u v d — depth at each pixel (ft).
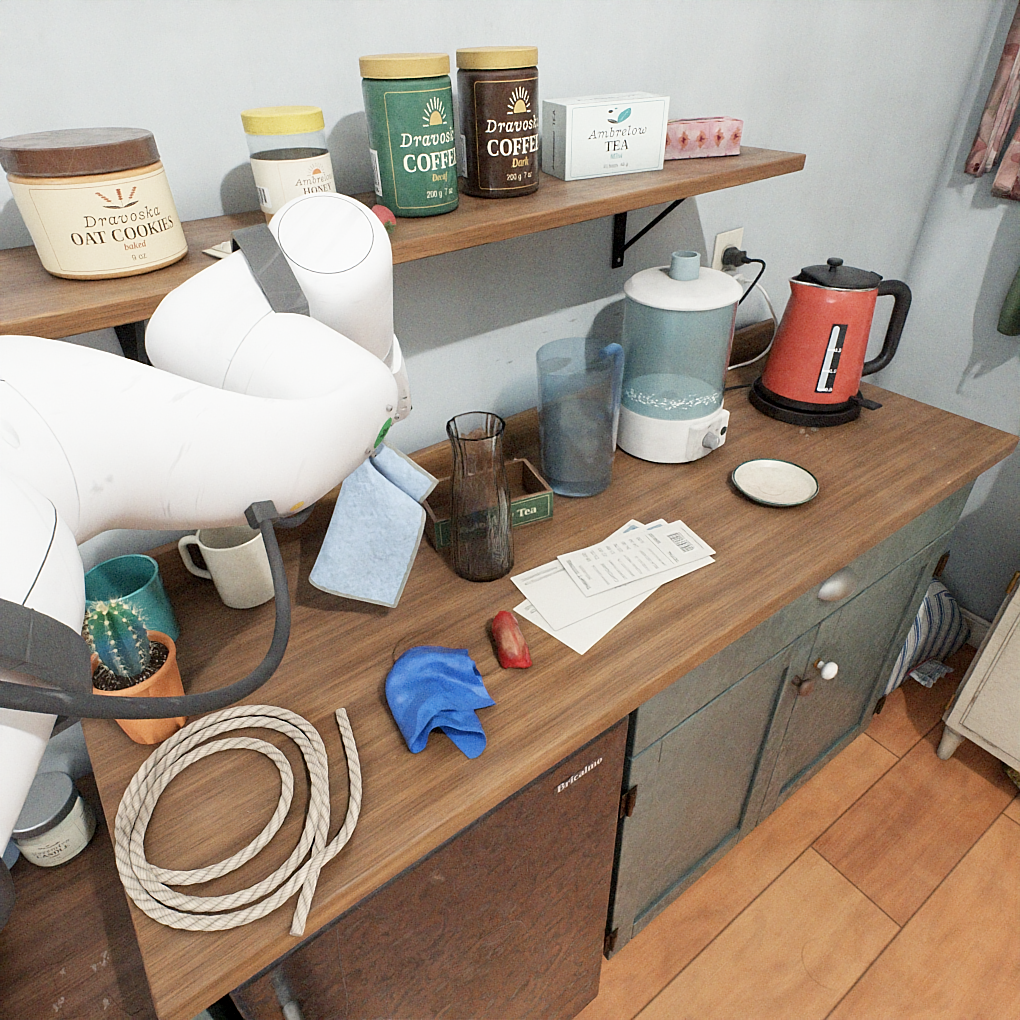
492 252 3.162
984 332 5.256
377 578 2.526
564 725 2.273
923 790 5.101
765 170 2.917
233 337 1.228
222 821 2.042
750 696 3.440
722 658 2.942
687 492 3.329
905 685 5.866
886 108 4.392
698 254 3.173
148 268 1.888
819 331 3.587
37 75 2.006
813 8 3.642
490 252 3.155
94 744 2.272
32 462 0.774
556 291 3.490
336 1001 2.216
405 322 3.062
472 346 3.338
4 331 1.629
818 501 3.240
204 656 2.566
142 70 2.136
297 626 2.676
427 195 2.287
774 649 3.259
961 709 4.869
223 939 1.785
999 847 4.760
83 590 0.633
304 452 1.077
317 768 2.099
